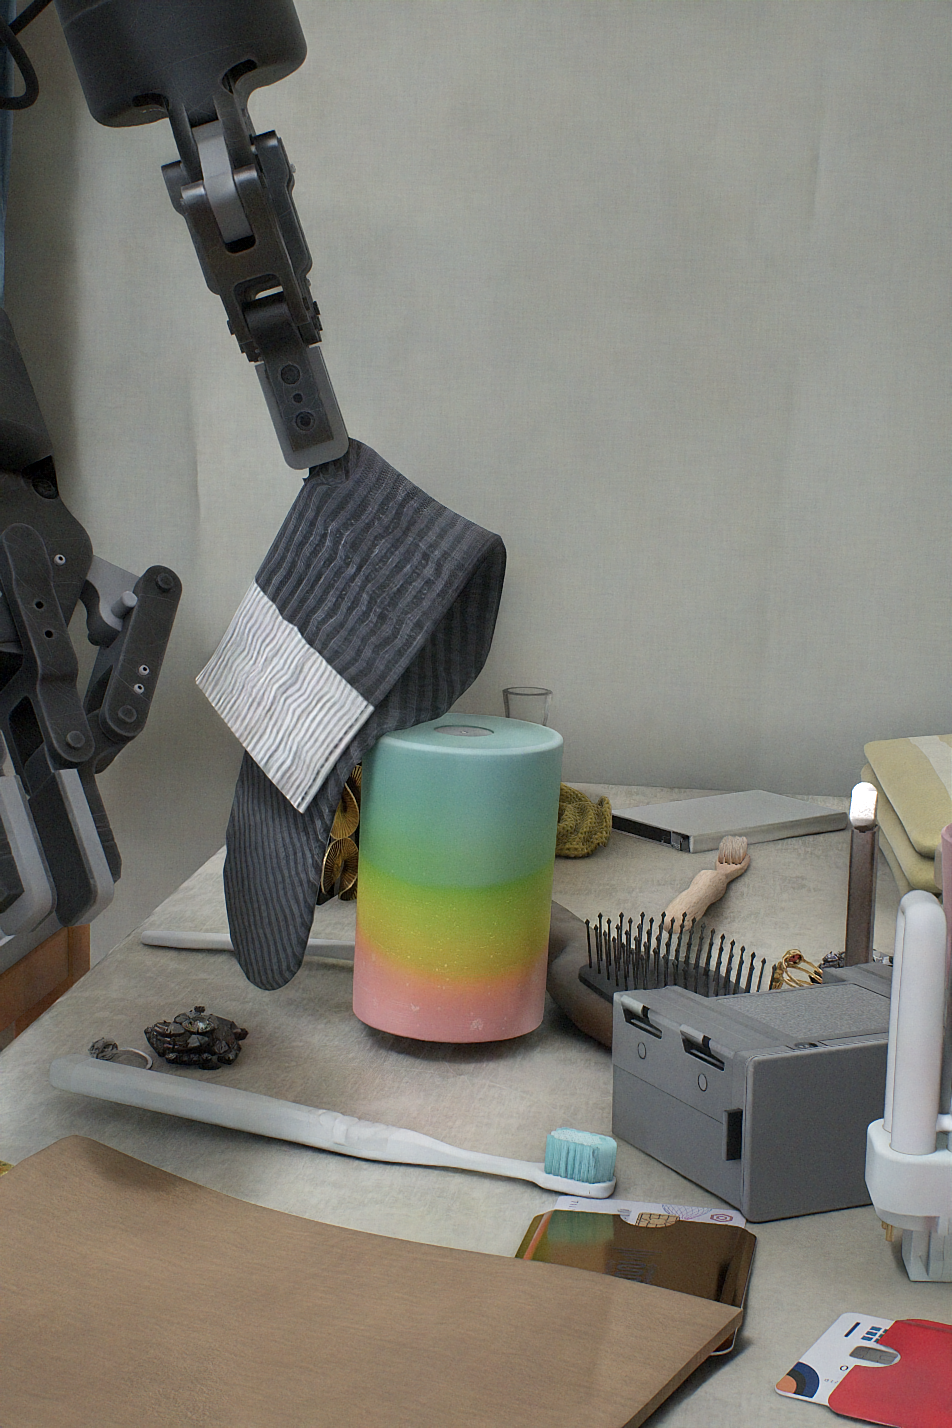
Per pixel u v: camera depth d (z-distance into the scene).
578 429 1.310
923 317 1.277
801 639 1.312
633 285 1.294
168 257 1.325
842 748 1.319
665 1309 0.640
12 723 0.702
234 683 0.882
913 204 1.269
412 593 0.846
